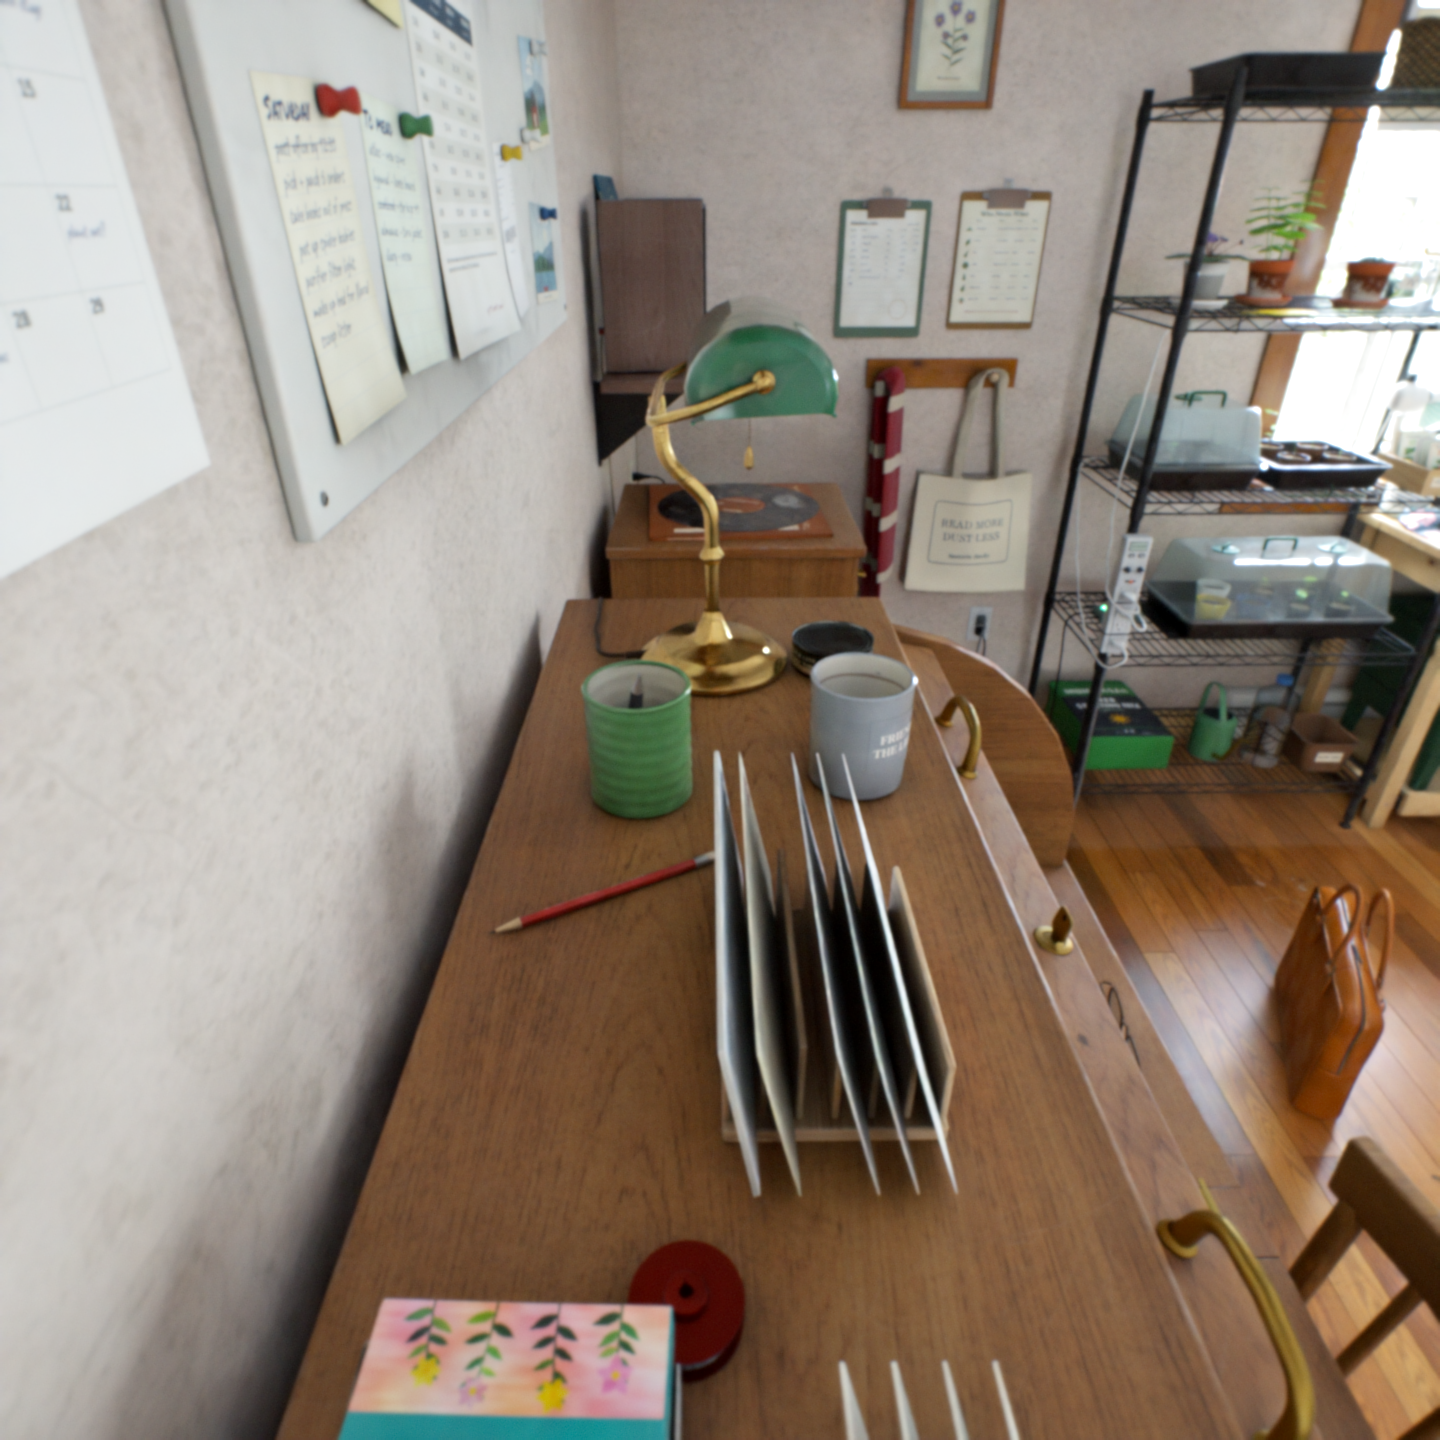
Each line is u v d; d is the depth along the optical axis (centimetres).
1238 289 238.6
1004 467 254.5
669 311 153.3
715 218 228.7
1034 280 236.0
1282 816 267.8
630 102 216.3
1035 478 263.1
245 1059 40.1
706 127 219.0
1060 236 231.8
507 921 61.8
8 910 26.6
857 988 50.3
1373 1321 78.8
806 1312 40.2
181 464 34.2
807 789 75.5
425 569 66.0
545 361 115.5
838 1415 36.8
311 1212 46.6
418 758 64.1
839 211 228.3
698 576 153.8
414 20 60.6
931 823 71.4
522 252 95.7
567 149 135.1
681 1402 37.2
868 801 74.0
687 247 148.8
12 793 26.8
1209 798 275.7
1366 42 210.9
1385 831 261.4
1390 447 238.6
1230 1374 42.0
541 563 111.7
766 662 92.6
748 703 88.3
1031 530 271.0
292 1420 36.6
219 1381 37.8
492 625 86.3
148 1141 33.2
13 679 26.9
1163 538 272.8
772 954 54.1
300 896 45.6
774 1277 41.5
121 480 30.7
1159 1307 40.3
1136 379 249.7
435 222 64.6
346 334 48.5
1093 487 264.7
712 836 70.0
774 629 103.3
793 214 228.5
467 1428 29.8
